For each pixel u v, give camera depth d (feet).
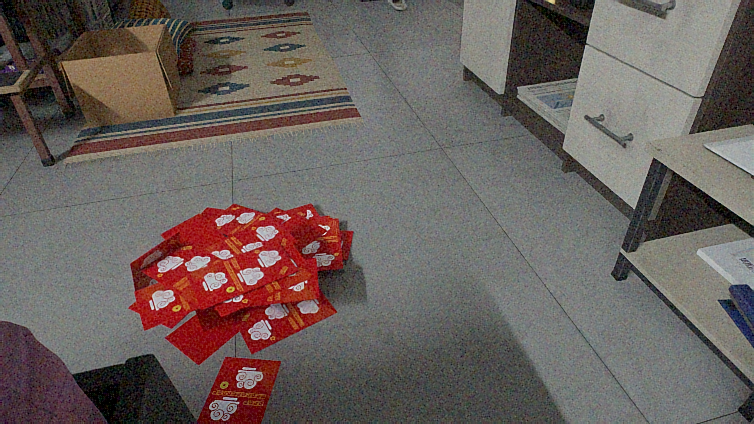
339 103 5.506
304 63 6.625
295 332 2.853
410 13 8.648
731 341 2.432
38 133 4.383
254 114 5.327
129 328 2.923
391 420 2.399
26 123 4.298
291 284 2.699
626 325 2.839
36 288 3.224
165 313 2.557
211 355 2.746
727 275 2.773
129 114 5.195
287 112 5.346
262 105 5.519
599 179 3.656
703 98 2.735
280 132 4.975
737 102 2.771
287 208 3.889
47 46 5.115
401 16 8.501
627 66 3.178
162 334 2.878
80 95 4.956
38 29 4.974
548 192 3.973
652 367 2.604
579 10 3.782
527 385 2.536
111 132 5.062
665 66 2.878
